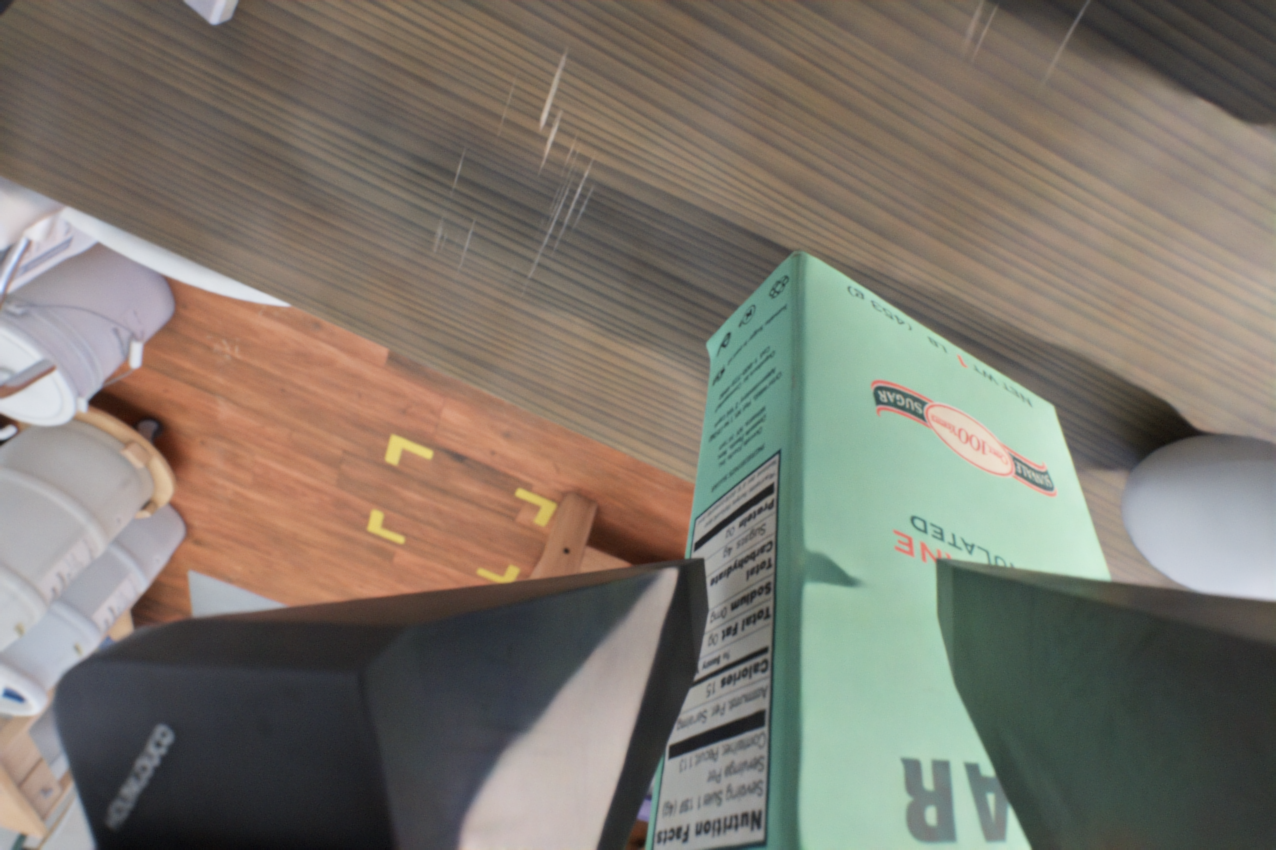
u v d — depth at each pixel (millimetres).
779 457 126
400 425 1889
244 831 51
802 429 128
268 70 252
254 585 2636
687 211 260
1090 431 294
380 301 313
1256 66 201
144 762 51
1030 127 221
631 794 85
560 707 70
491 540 2171
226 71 255
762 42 218
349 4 232
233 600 2735
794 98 227
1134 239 238
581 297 293
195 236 307
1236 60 200
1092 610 58
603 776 78
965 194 238
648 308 291
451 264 294
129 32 251
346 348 1733
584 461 1856
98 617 2104
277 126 266
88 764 53
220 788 50
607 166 253
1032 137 223
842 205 248
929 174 236
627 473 1858
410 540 2249
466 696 56
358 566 2412
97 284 1539
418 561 2324
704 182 251
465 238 284
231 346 1800
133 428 2009
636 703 87
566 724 71
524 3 223
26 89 274
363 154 267
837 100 225
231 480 2201
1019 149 226
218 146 276
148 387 1968
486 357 325
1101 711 58
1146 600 57
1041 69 210
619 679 82
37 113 280
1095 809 61
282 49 246
